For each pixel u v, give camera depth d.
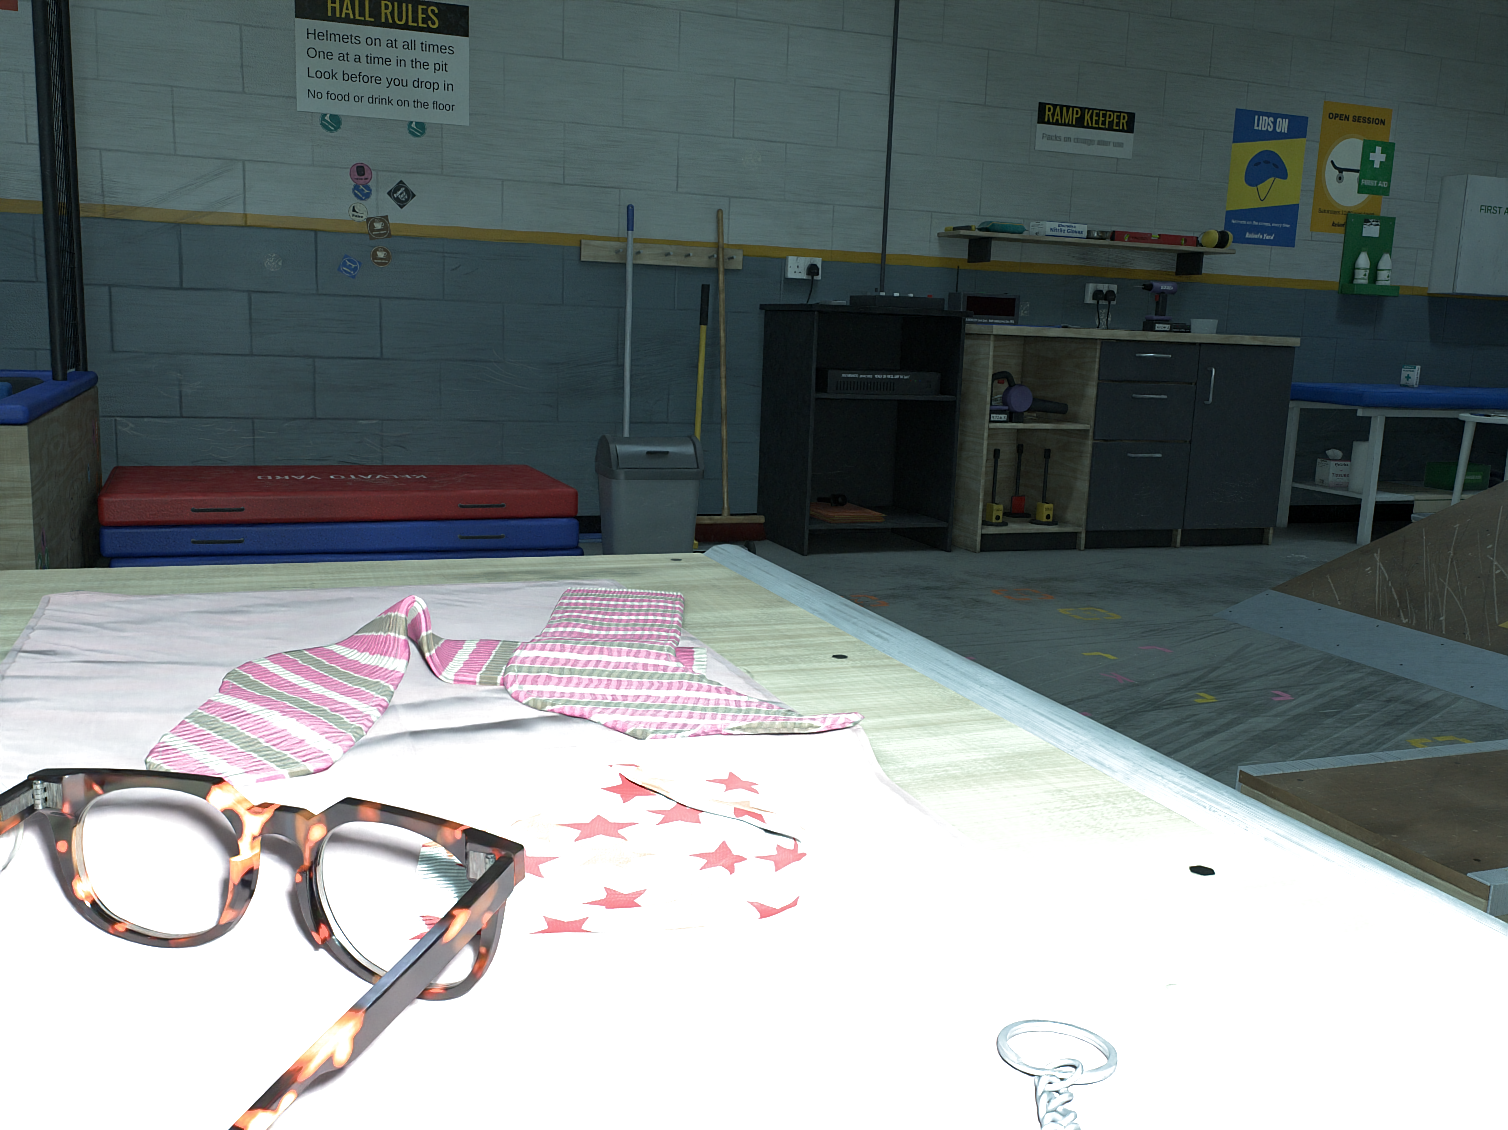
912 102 5.536
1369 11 6.267
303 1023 0.322
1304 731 3.077
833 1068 0.312
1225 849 0.459
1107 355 5.392
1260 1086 0.311
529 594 0.825
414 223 4.925
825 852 0.439
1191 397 5.575
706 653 0.677
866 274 5.601
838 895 0.406
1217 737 3.003
